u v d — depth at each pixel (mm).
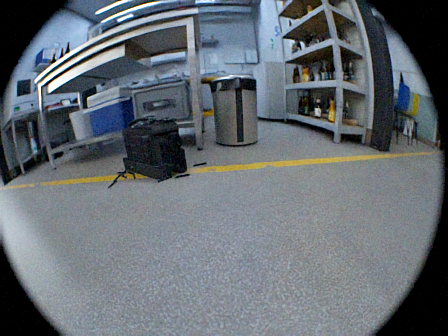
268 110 2013
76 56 626
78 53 618
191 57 752
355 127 981
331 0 634
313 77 1486
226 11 2839
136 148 686
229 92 879
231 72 3637
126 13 2022
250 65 3566
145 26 637
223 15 2899
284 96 1935
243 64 3342
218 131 1036
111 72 1021
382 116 749
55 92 817
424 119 1217
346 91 1110
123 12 1986
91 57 694
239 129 955
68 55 576
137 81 3497
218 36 3191
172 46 1110
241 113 916
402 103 879
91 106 969
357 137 1120
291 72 1791
